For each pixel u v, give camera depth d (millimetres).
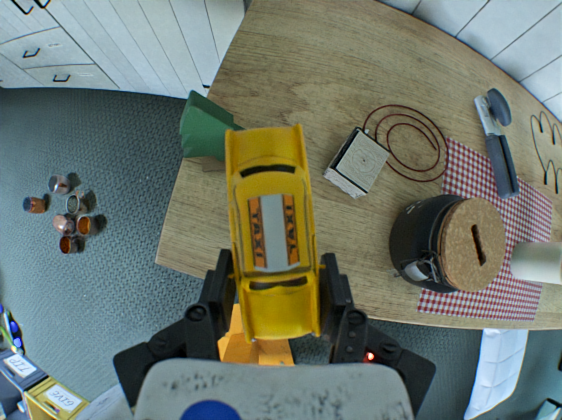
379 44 351
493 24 283
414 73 350
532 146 359
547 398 1065
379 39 352
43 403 689
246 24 342
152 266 1032
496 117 335
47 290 982
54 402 757
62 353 956
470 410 986
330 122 335
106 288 1010
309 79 338
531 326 330
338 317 117
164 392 69
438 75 354
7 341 915
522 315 330
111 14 484
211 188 321
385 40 353
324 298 131
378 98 342
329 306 118
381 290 321
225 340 1011
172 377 75
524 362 1080
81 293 998
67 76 887
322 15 351
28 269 981
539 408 1055
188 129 208
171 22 539
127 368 86
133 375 84
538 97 374
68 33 551
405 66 350
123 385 78
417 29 361
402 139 339
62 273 998
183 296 1029
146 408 62
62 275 997
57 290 988
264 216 109
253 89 333
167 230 314
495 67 369
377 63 347
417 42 357
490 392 913
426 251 225
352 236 325
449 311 323
